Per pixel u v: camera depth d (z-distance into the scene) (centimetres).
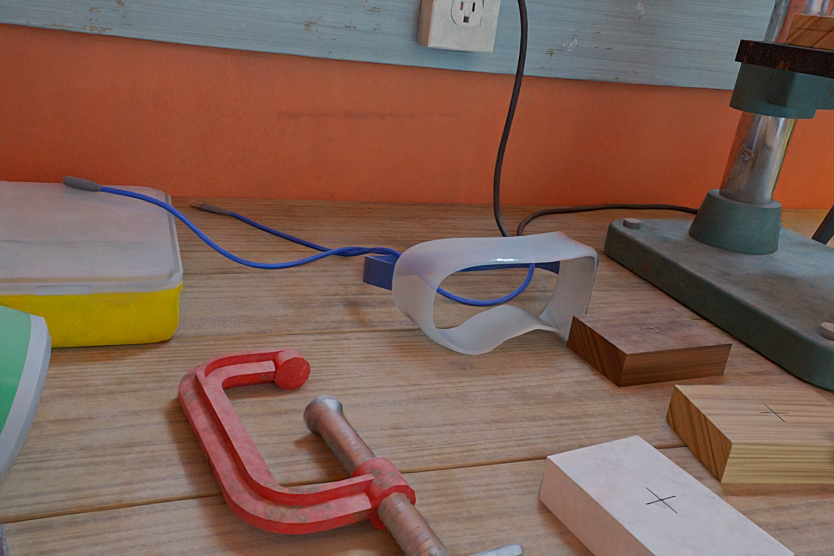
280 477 37.7
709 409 44.3
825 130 102.7
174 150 77.0
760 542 33.8
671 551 32.4
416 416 44.3
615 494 35.5
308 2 73.5
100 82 72.7
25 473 36.1
